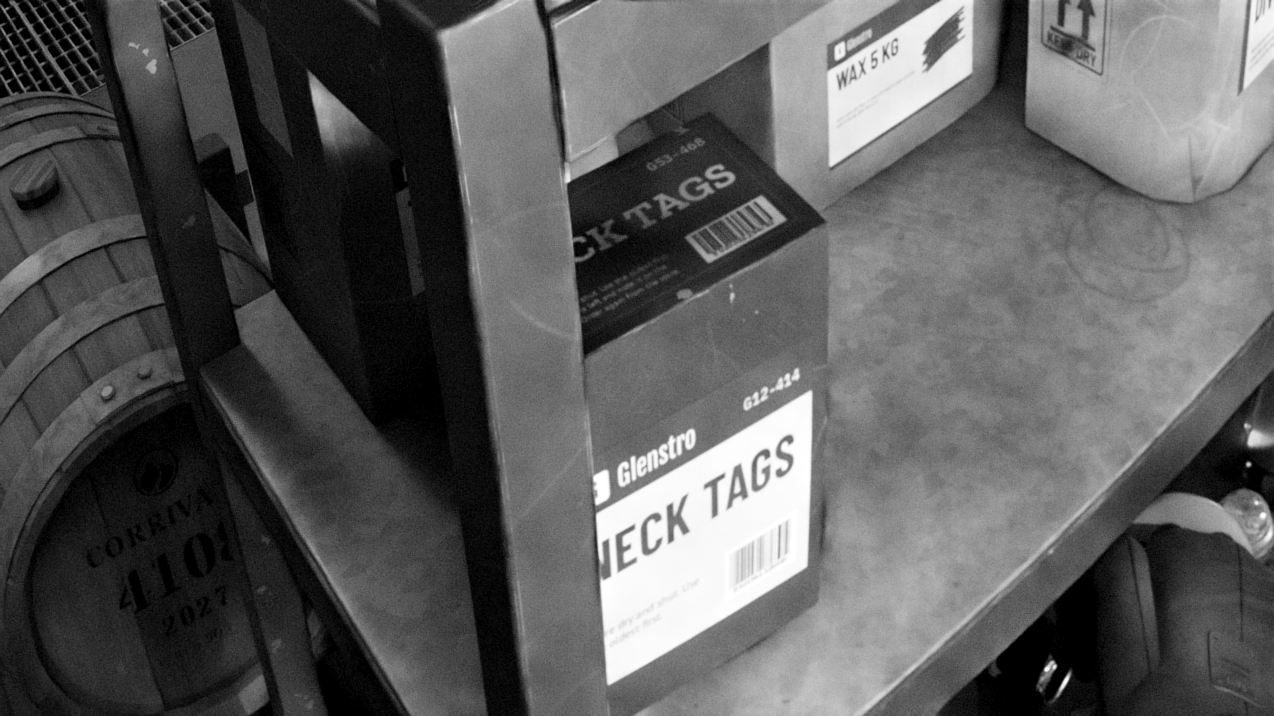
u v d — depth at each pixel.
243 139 0.848
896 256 0.727
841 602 0.577
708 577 0.554
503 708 0.463
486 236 0.369
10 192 1.418
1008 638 0.557
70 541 1.246
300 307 0.848
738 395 0.519
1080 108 0.709
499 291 0.377
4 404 1.261
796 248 0.499
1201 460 0.958
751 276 0.499
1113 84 0.677
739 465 0.534
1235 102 0.620
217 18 0.812
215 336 0.865
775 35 0.382
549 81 0.359
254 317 0.889
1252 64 0.617
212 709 1.342
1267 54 0.622
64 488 1.190
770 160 0.757
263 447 0.795
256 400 0.828
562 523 0.416
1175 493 0.871
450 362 0.409
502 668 0.451
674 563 0.545
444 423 0.761
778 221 0.509
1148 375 0.589
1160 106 0.646
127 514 1.255
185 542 1.286
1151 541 0.623
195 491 1.270
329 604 0.703
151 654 1.319
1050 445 0.587
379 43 0.384
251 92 0.800
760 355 0.515
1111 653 0.581
